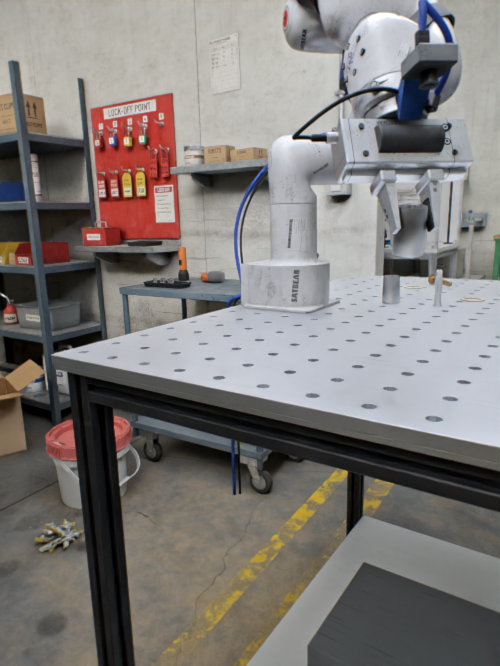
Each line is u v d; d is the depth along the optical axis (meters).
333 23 0.560
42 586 1.545
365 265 2.054
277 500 1.974
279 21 2.044
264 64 2.115
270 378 0.493
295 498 1.985
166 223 2.554
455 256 4.121
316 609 1.117
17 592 1.523
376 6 0.545
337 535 1.749
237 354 0.584
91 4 2.544
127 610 0.695
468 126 4.584
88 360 0.575
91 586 0.678
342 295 0.997
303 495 2.005
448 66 0.440
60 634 1.364
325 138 0.498
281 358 0.562
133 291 2.100
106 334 2.976
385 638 0.814
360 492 1.424
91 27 2.574
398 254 0.499
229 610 1.429
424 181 0.498
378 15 0.507
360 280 1.221
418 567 1.241
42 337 2.653
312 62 2.005
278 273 0.835
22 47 2.874
